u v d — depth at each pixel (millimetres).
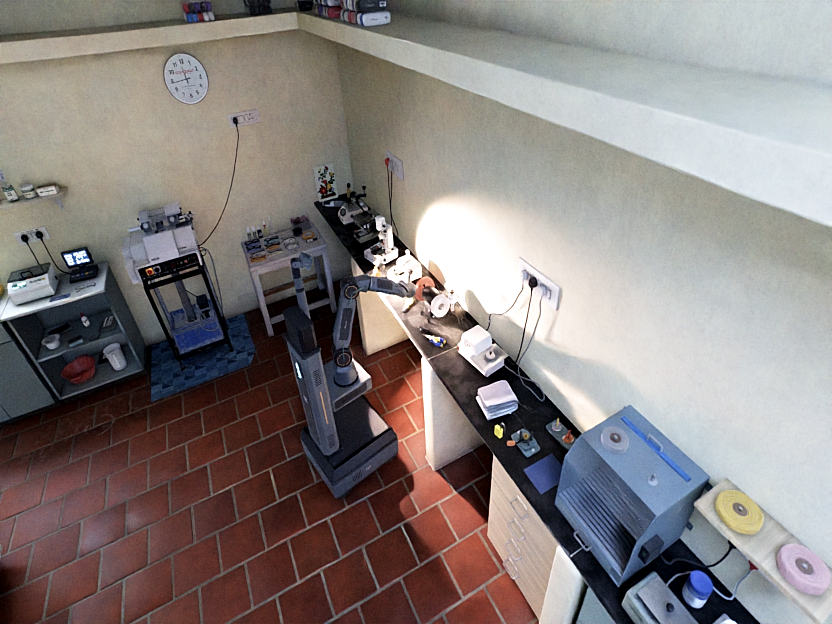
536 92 1215
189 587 2497
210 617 2375
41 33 2823
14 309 3173
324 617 2349
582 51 1433
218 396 3602
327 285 4206
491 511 2397
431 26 2106
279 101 3735
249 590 2471
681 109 902
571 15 1520
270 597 2438
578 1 1480
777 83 1009
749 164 786
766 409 1278
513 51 1493
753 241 1188
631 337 1672
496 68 1340
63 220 3386
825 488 1194
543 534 1922
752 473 1371
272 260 3813
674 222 1383
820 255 1062
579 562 1674
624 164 1492
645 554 1478
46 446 3308
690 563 1648
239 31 3021
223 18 3051
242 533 2722
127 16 3041
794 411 1211
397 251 3382
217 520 2794
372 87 3283
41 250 3406
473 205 2450
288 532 2713
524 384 2362
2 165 3082
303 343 2323
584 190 1686
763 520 1319
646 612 1449
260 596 2443
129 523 2807
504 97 1343
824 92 932
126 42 2769
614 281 1674
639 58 1305
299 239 4070
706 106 908
